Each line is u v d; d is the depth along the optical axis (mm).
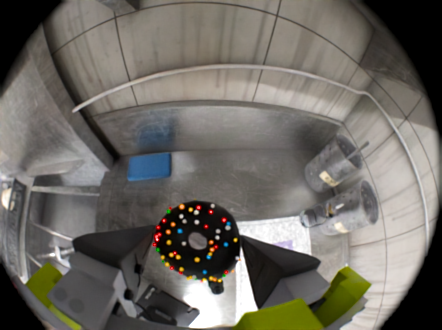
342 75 175
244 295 222
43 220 293
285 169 384
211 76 220
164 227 82
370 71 107
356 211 185
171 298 206
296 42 142
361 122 236
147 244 73
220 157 385
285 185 359
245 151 401
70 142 204
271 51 169
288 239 287
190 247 82
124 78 189
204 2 92
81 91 173
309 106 281
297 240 285
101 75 164
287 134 352
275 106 285
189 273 71
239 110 276
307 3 61
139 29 114
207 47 167
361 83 170
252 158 391
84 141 221
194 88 241
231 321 189
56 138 177
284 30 126
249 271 71
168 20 113
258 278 60
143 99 243
